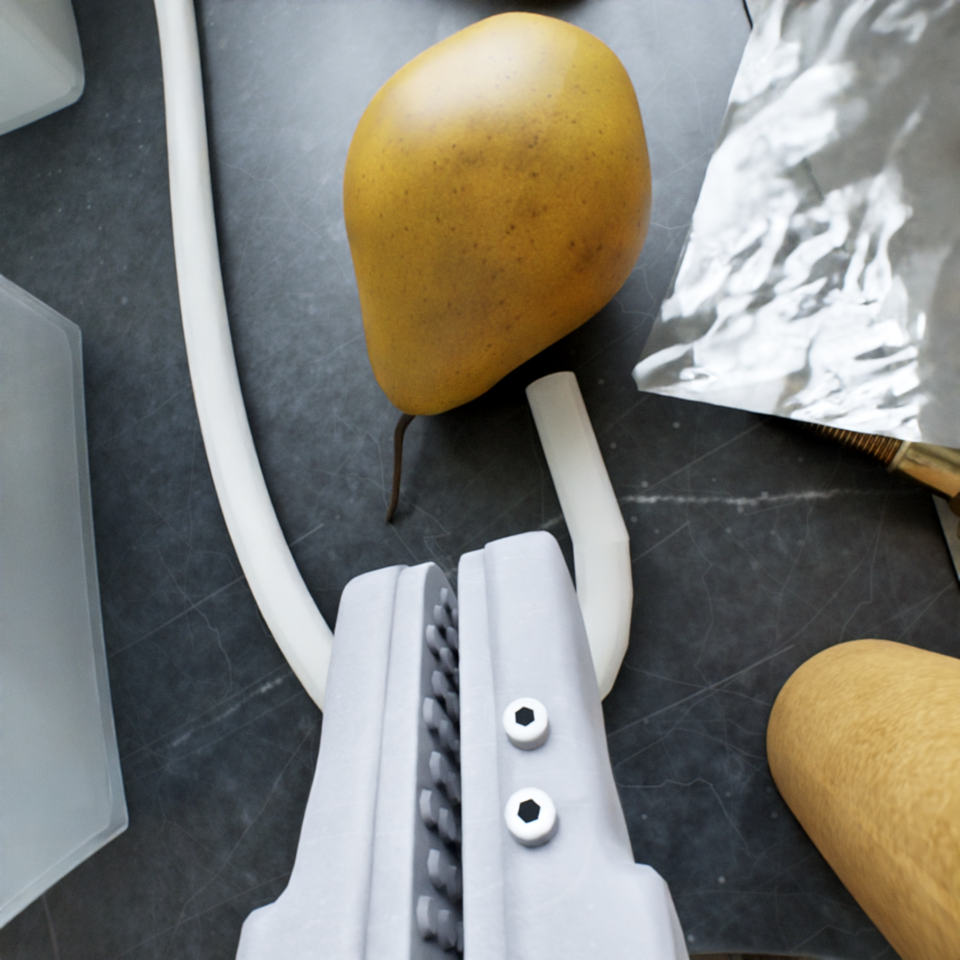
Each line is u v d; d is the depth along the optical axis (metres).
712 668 0.135
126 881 0.166
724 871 0.128
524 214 0.105
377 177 0.111
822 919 0.122
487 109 0.102
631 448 0.147
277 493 0.171
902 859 0.067
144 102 0.209
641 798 0.135
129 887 0.165
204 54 0.204
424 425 0.162
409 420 0.150
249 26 0.201
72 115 0.218
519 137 0.102
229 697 0.165
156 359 0.189
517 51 0.105
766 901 0.125
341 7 0.191
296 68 0.192
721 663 0.135
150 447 0.184
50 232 0.211
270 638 0.165
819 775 0.093
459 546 0.155
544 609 0.058
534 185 0.103
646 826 0.134
